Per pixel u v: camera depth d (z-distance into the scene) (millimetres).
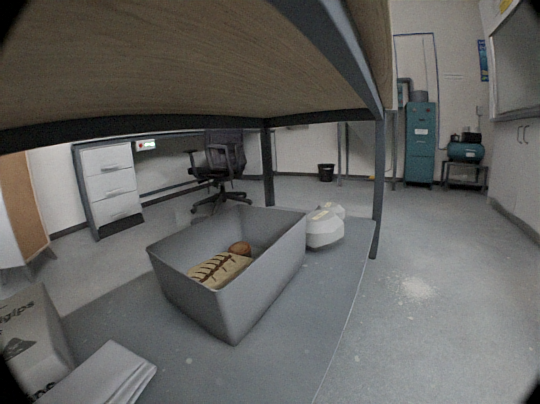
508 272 625
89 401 156
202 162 3081
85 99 287
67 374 179
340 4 127
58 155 1346
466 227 1153
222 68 324
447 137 2153
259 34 219
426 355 438
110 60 192
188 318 437
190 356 334
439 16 1693
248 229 783
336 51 162
